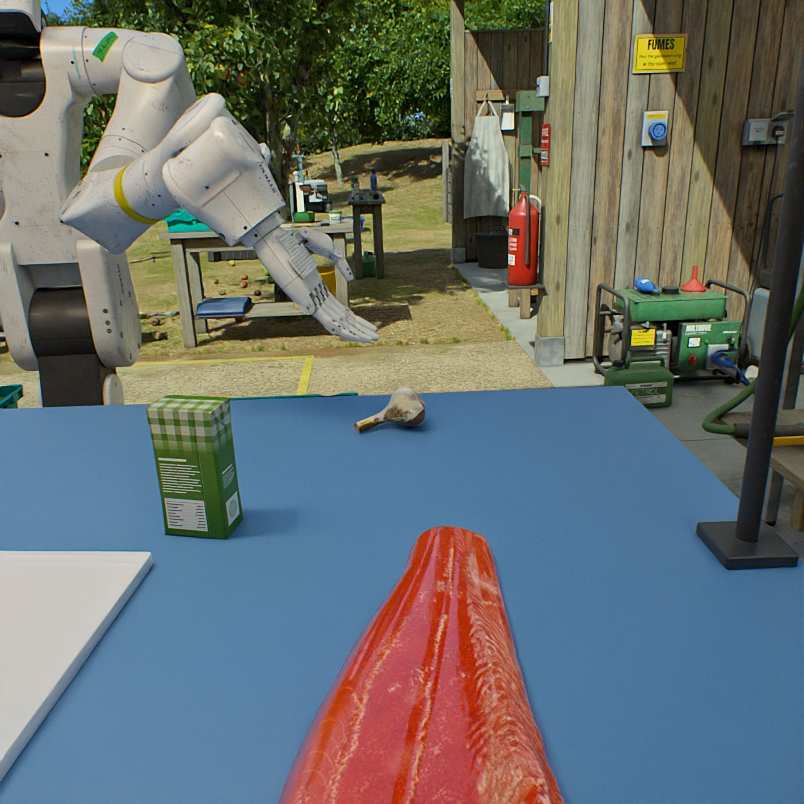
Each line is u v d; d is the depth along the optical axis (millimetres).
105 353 1296
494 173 7157
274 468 801
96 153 1078
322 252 889
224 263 8009
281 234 821
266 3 4361
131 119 1087
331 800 361
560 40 3410
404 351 4315
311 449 849
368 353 4296
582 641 507
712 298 3408
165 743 430
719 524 631
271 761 415
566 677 473
